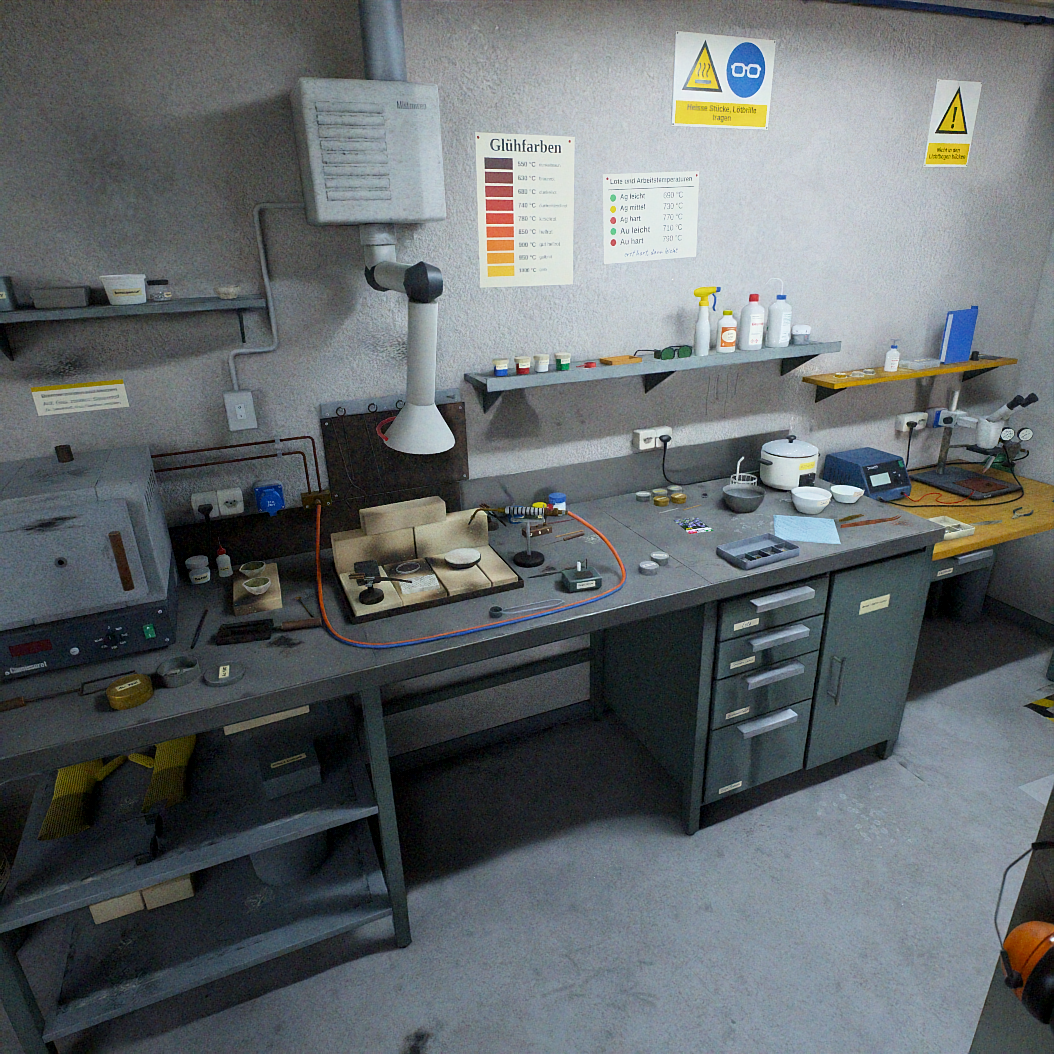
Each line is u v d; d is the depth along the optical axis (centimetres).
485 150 194.1
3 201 158.2
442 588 180.2
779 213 237.3
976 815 226.1
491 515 221.5
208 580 195.4
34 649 151.2
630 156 210.8
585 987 178.4
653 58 203.7
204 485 195.0
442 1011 173.9
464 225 198.8
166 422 186.0
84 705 144.3
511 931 193.3
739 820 227.1
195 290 178.5
